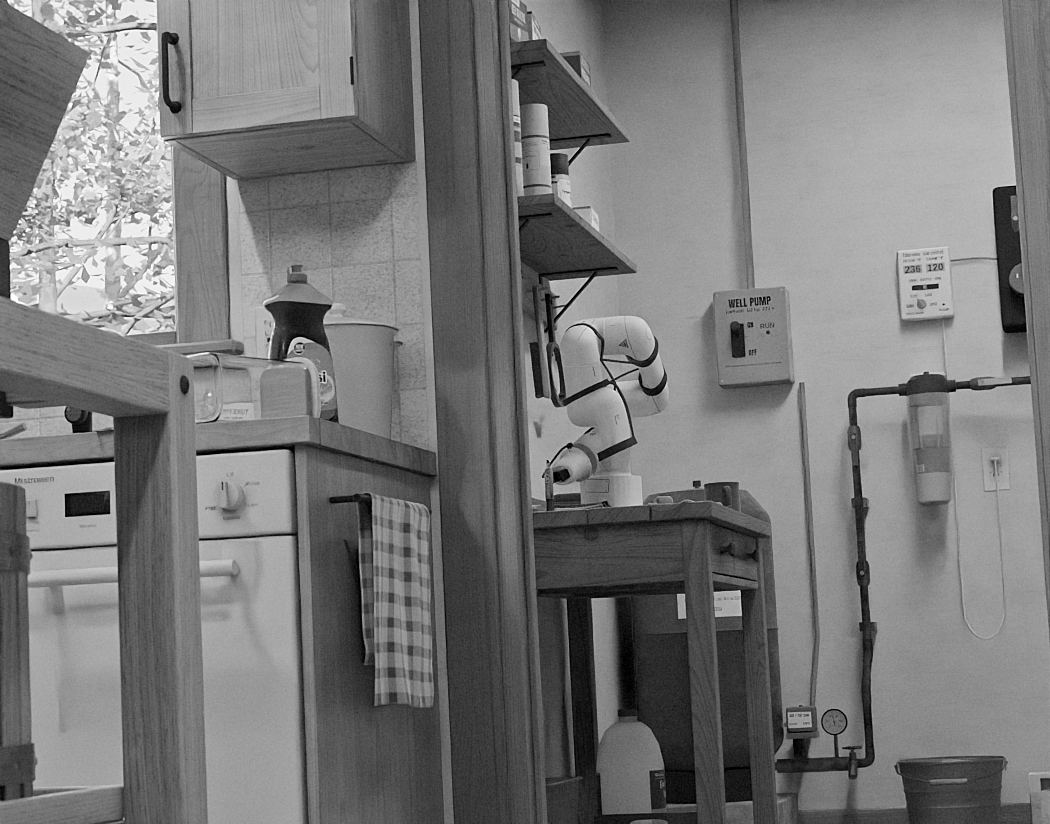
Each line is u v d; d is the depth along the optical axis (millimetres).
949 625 5863
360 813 3144
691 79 6177
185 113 3434
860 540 5832
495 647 3552
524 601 3598
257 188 3741
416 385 3638
